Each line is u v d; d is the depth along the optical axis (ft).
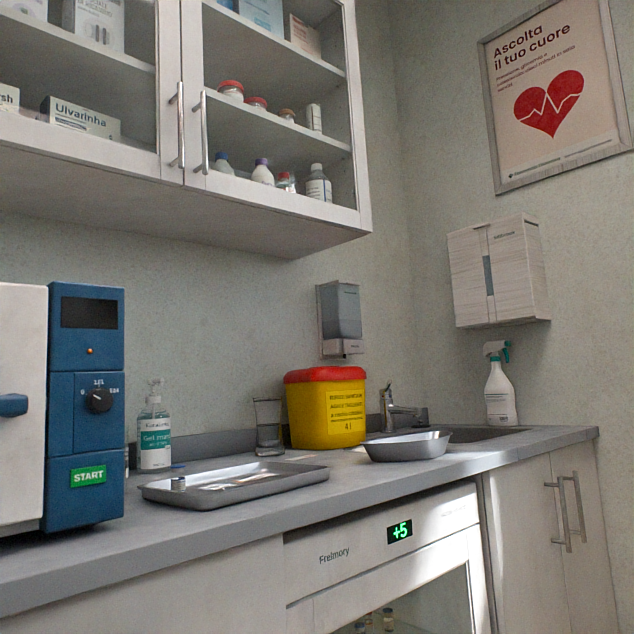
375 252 6.067
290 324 4.986
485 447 3.745
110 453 2.030
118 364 2.107
